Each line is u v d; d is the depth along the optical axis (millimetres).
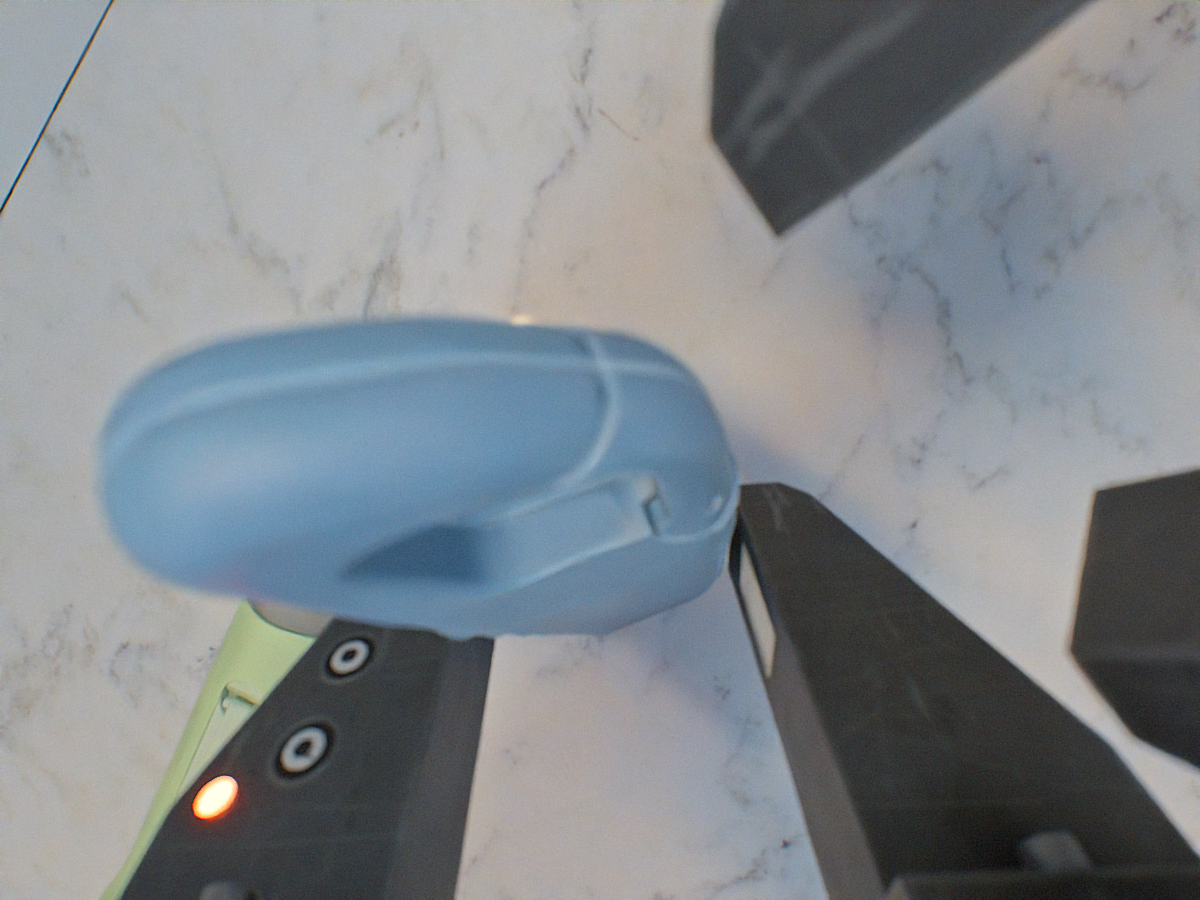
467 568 64
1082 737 69
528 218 183
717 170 177
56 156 190
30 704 223
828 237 178
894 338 182
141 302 196
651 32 173
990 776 66
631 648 203
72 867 234
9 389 204
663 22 172
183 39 182
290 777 75
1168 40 164
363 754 76
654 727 207
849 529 102
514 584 68
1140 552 50
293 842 68
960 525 189
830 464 189
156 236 192
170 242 192
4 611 218
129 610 214
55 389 203
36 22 169
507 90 178
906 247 177
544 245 184
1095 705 195
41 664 220
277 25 179
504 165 181
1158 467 182
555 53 175
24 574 215
